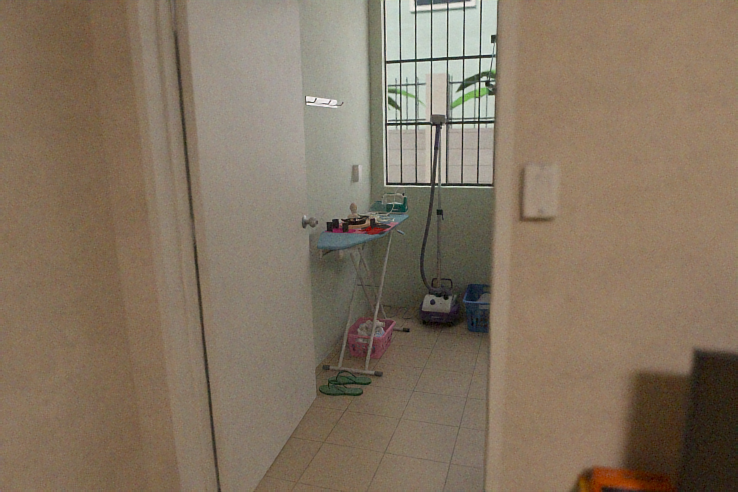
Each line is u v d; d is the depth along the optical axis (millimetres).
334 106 3332
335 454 2362
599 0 1096
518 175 1221
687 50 1067
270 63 2156
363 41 3843
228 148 1836
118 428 1663
